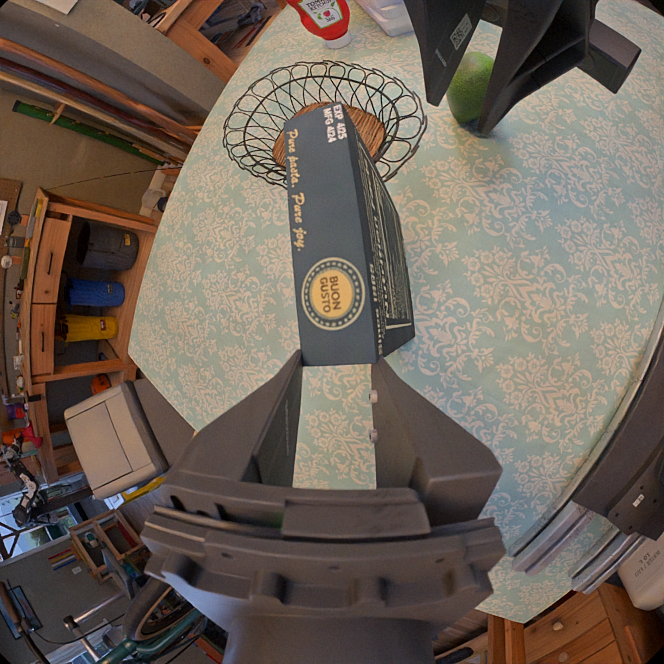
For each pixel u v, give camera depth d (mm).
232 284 382
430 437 67
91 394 1864
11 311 945
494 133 232
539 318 231
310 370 337
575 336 214
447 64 94
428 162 268
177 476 51
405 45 258
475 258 256
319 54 313
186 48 473
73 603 1111
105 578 1599
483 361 257
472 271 258
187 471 53
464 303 264
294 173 123
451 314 270
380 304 128
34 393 960
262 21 643
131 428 737
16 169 710
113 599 585
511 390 245
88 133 931
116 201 1424
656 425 136
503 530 242
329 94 310
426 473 56
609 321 196
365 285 111
